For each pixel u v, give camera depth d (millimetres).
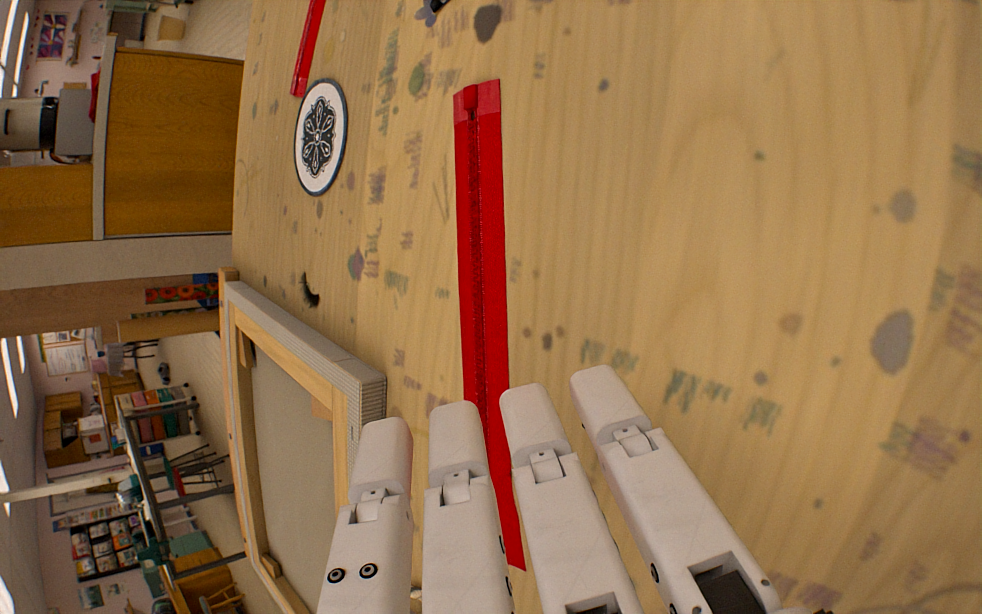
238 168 490
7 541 2863
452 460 109
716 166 158
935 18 98
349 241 327
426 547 85
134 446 3206
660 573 71
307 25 352
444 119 250
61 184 1069
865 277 128
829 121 129
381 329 309
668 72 165
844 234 131
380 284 305
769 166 145
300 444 421
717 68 152
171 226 1369
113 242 1230
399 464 114
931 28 100
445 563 80
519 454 109
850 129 125
